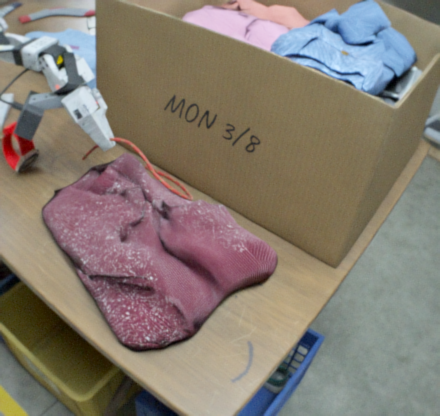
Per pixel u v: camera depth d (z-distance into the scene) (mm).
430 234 1869
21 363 1263
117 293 571
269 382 1294
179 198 692
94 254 598
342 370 1388
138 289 563
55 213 667
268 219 712
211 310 587
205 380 537
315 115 570
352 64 620
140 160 817
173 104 705
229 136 673
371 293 1621
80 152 818
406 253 1778
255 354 570
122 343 550
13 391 1211
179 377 537
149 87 717
